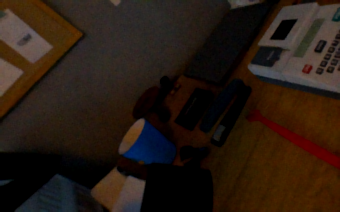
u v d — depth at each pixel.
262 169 0.371
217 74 0.609
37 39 0.580
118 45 0.704
